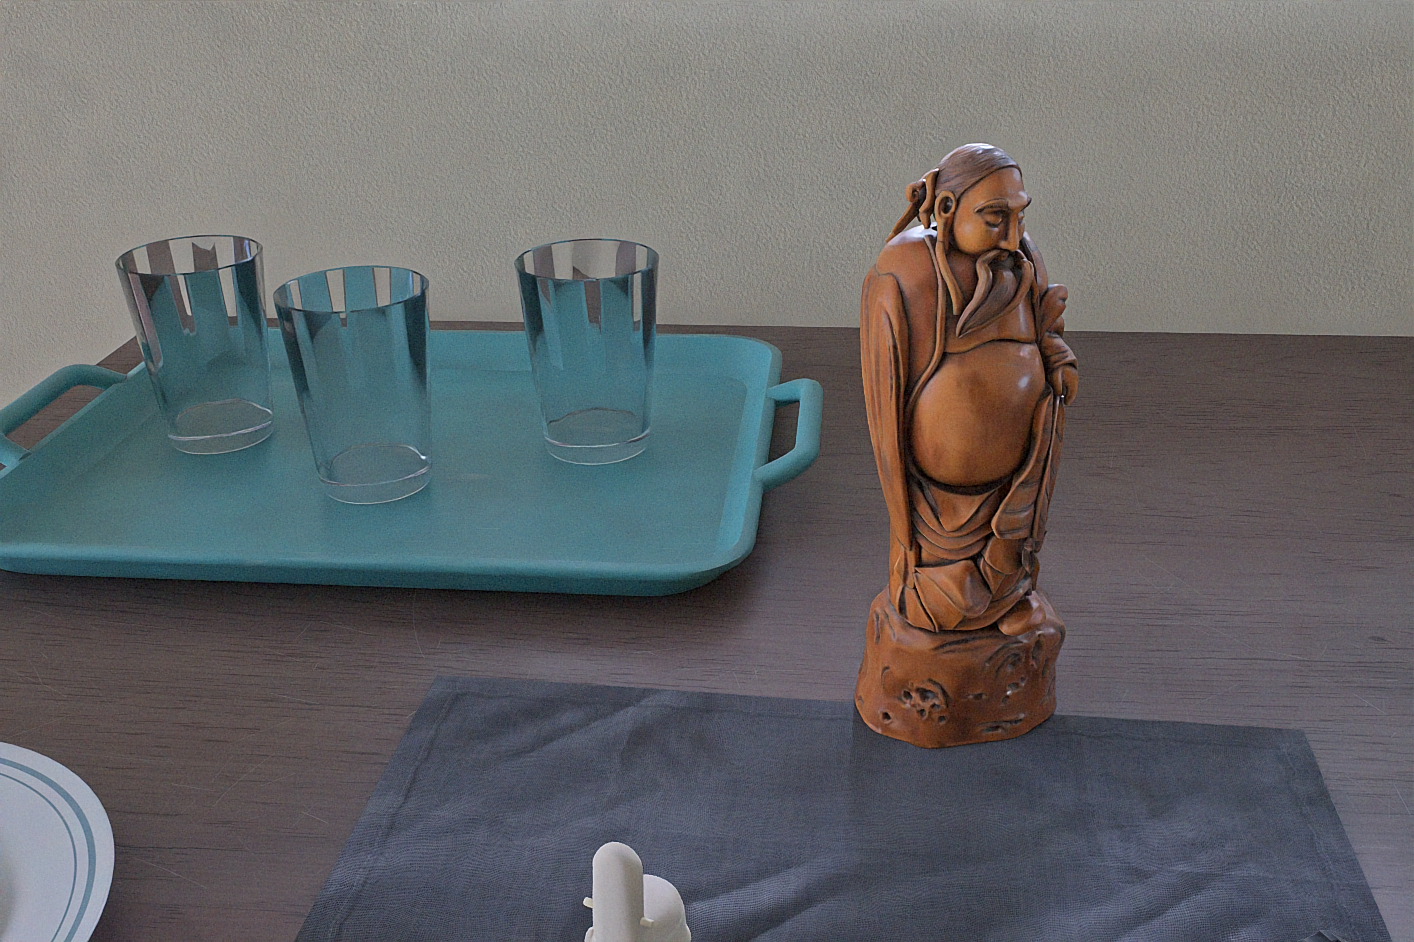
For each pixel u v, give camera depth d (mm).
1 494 646
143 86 884
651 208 885
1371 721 495
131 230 927
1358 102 814
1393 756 477
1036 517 448
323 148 890
